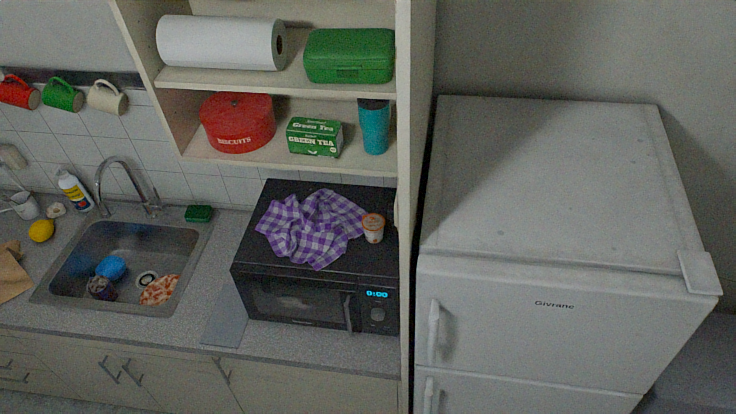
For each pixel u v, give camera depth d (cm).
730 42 129.3
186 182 201.3
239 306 177.4
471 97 148.1
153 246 215.5
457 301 115.5
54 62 169.6
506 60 142.4
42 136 195.6
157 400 223.2
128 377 208.7
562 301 109.0
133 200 215.3
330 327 167.5
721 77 136.1
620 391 134.5
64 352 200.2
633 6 126.7
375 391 179.5
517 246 111.9
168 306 179.5
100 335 173.7
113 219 208.7
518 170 127.3
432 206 121.0
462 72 147.3
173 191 206.6
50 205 216.5
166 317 176.5
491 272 108.2
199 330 172.7
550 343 121.7
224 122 139.6
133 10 118.7
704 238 178.7
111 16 153.2
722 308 204.4
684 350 184.6
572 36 134.5
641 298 103.9
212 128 138.6
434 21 131.3
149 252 218.4
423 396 154.9
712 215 170.7
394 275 147.6
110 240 216.5
